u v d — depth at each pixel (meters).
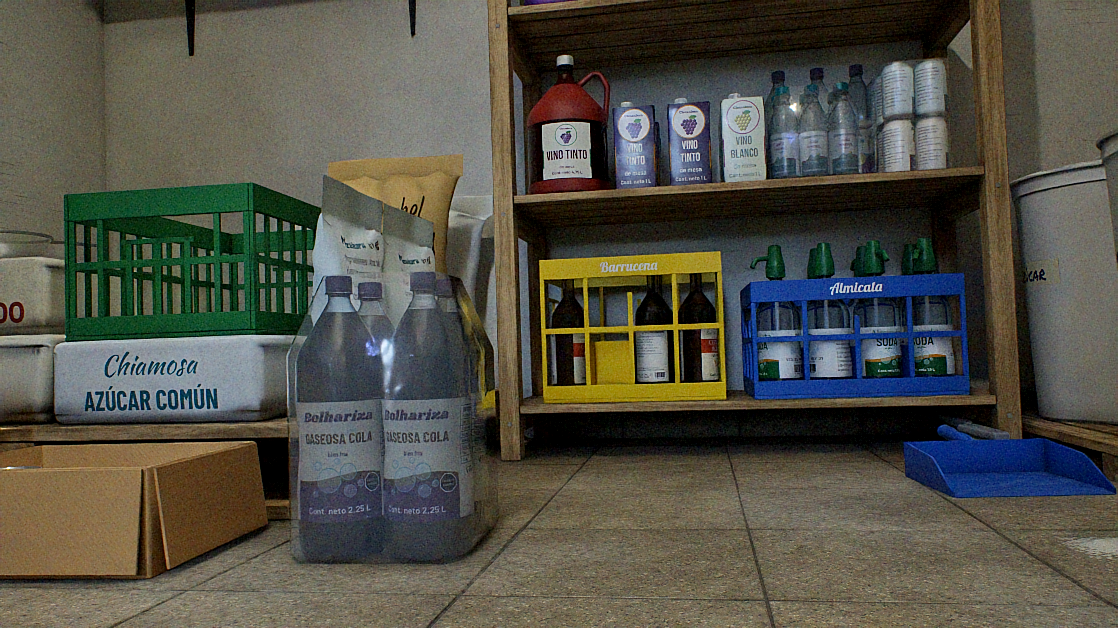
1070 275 1.636
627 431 2.152
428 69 2.283
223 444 1.177
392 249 1.568
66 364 1.323
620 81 2.194
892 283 1.711
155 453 1.188
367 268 1.375
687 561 0.926
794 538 1.017
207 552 1.042
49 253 2.211
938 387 1.692
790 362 1.752
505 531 1.106
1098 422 1.614
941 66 1.737
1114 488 1.224
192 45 2.398
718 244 2.140
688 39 2.015
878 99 1.829
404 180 1.894
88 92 2.377
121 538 0.914
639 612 0.755
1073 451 1.328
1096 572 0.832
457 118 2.265
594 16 1.851
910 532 1.029
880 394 1.708
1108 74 2.000
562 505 1.276
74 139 2.316
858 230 2.084
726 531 1.067
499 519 1.188
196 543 0.985
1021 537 0.985
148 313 1.826
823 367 1.741
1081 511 1.114
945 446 1.430
